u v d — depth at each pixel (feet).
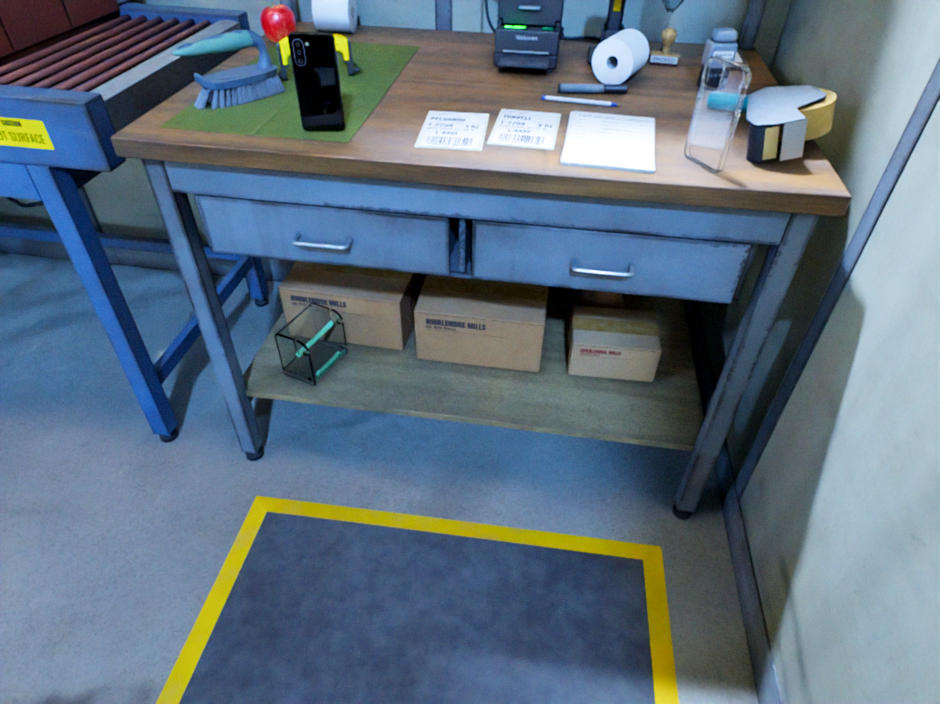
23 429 5.433
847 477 3.103
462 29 5.170
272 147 3.280
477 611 4.215
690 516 4.846
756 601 4.035
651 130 3.481
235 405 4.769
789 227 3.187
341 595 4.289
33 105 3.477
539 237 3.447
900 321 2.802
